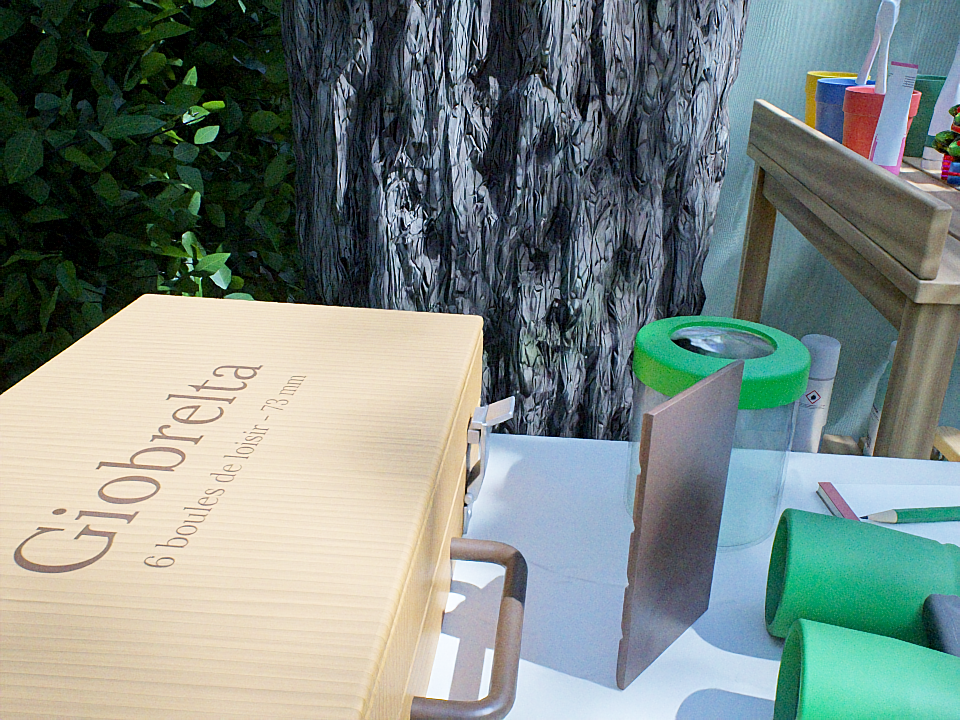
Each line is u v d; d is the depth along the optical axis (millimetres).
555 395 773
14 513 306
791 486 523
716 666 383
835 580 369
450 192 720
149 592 270
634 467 537
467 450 459
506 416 442
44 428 363
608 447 559
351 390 404
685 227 798
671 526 359
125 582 274
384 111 717
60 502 313
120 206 1194
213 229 1610
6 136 1049
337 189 748
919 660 310
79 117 1188
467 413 446
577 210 718
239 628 256
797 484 525
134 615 260
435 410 388
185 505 314
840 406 1451
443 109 699
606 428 805
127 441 355
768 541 470
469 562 445
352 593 272
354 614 263
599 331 761
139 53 1309
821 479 531
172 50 1543
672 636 392
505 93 700
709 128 787
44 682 235
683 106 743
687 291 812
